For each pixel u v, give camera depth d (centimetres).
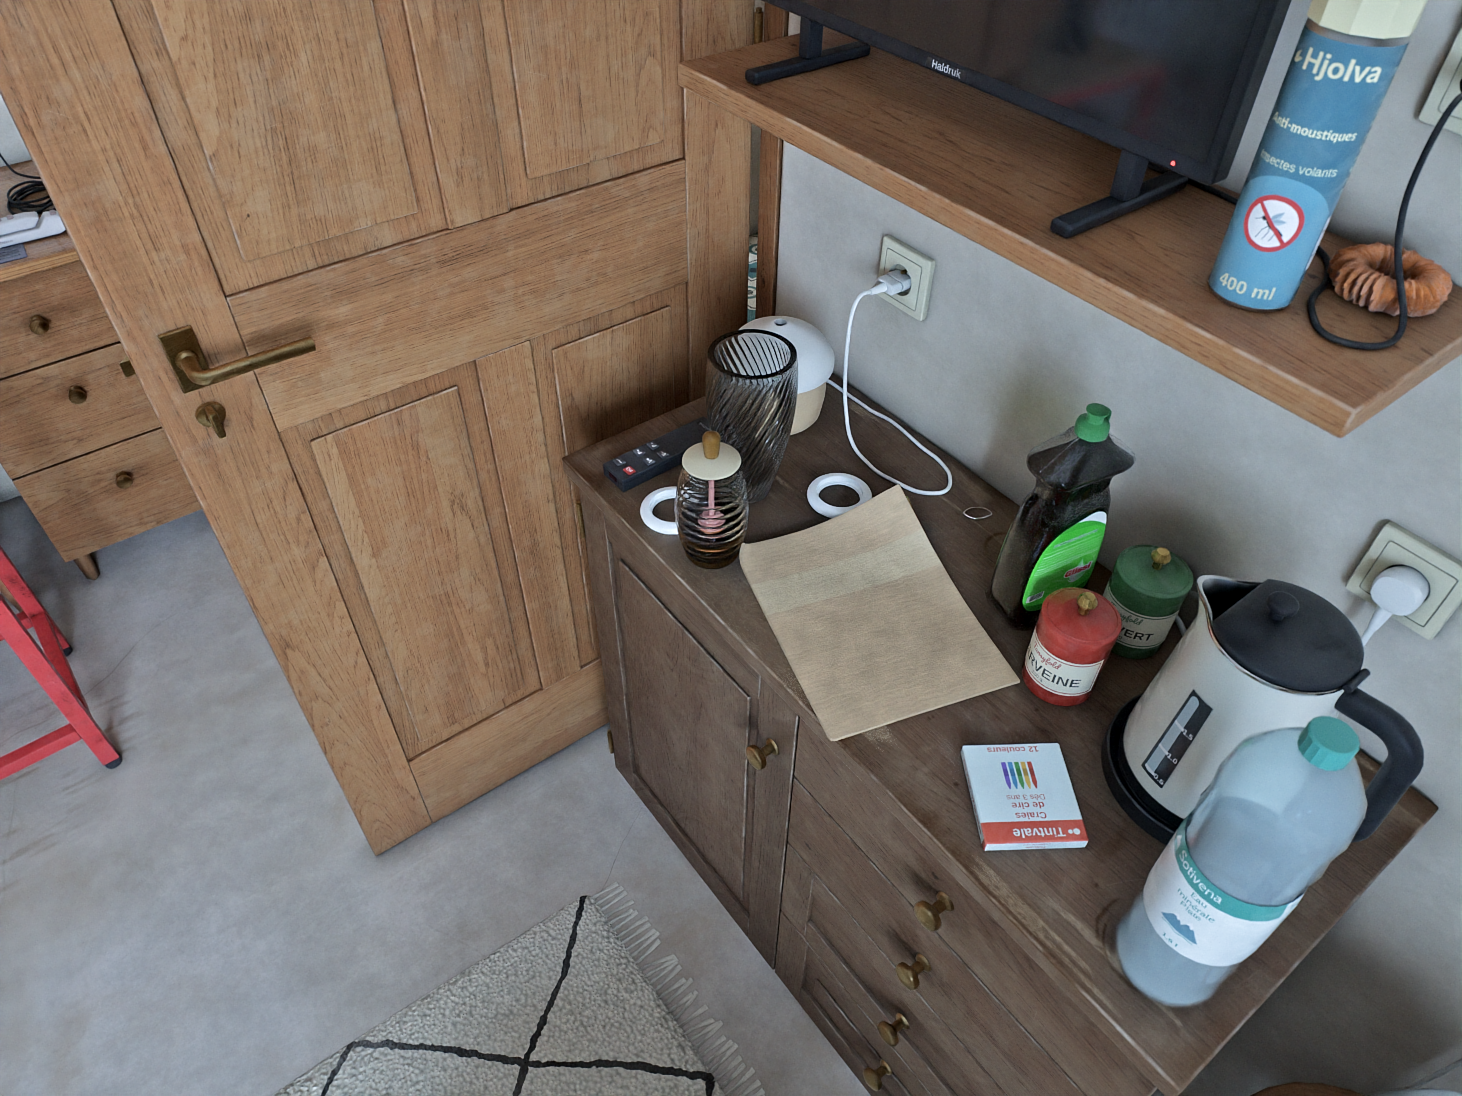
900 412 135.1
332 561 133.7
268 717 197.7
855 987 126.6
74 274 182.5
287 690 202.5
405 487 133.3
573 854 177.5
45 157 87.5
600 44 113.8
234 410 112.1
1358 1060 116.2
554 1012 157.2
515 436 139.7
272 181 100.7
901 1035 120.9
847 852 110.5
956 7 84.8
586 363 140.2
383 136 104.9
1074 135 92.7
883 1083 135.7
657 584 123.0
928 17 87.6
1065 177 86.1
